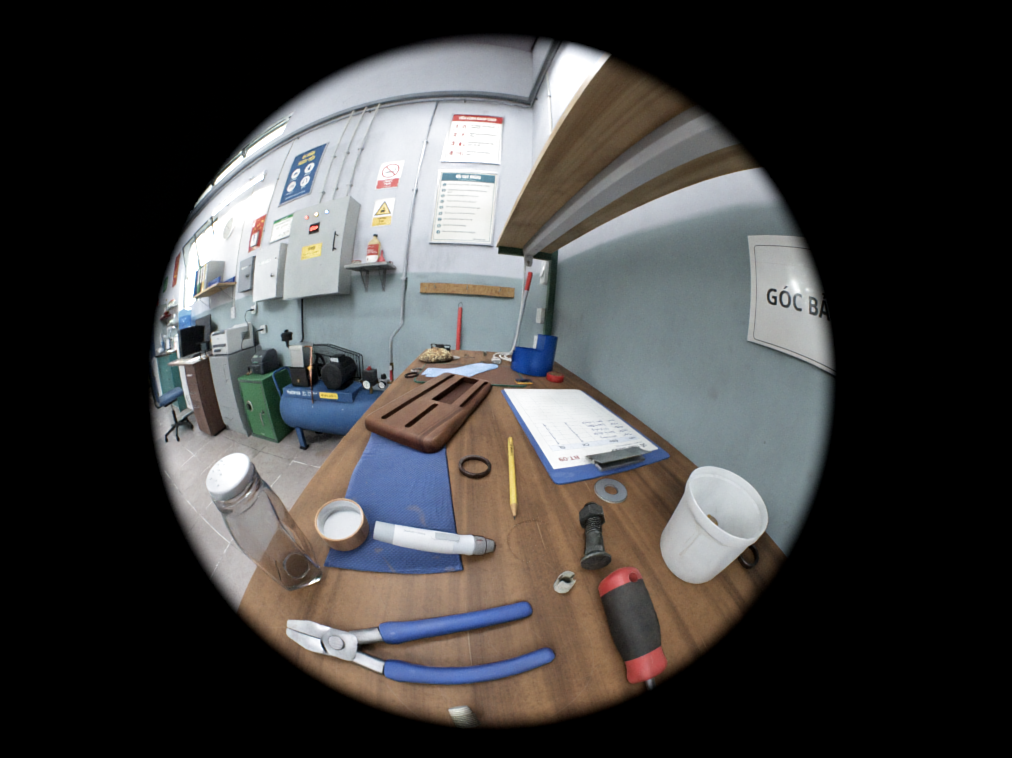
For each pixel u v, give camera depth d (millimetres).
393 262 1370
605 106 95
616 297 517
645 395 416
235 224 849
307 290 1166
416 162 1119
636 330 447
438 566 136
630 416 439
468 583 125
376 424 293
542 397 510
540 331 1162
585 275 675
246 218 886
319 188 1037
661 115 68
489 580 129
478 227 1353
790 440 87
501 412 427
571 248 761
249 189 738
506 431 360
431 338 1570
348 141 904
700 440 259
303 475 1062
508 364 808
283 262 1133
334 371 1208
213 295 1031
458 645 74
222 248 885
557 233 529
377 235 1224
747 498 99
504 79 774
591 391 587
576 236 602
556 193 361
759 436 144
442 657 63
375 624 76
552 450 309
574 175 278
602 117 117
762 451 134
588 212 364
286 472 1025
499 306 1551
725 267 189
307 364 1252
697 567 85
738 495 113
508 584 126
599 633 75
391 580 115
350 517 156
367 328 1490
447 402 426
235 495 51
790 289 75
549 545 163
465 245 1393
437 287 1448
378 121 873
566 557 149
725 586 60
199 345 1074
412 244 1347
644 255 386
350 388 1331
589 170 250
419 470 245
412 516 181
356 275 1358
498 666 55
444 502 206
